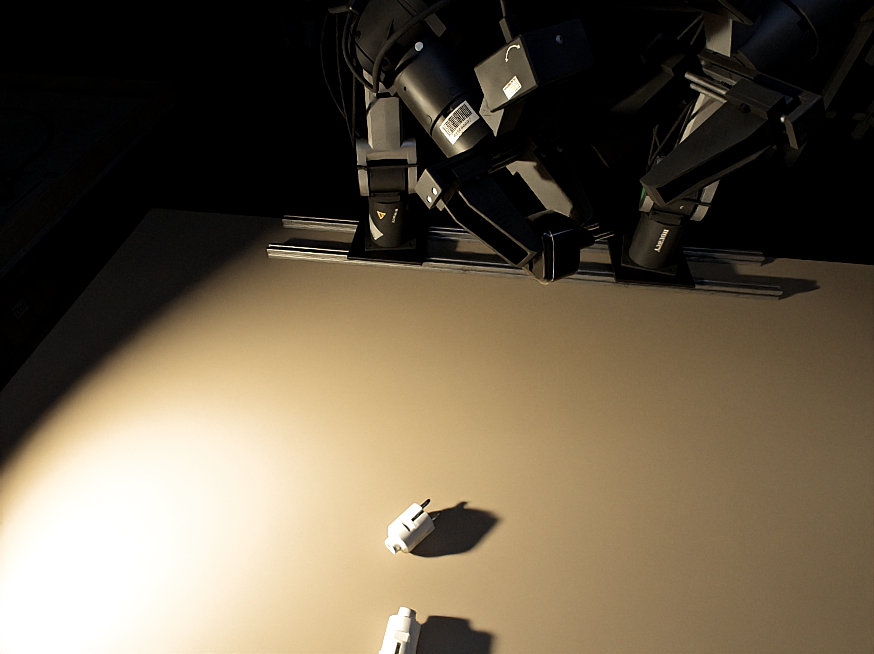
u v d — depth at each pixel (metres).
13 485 0.615
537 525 0.595
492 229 0.400
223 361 0.749
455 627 0.522
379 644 0.511
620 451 0.662
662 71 0.385
